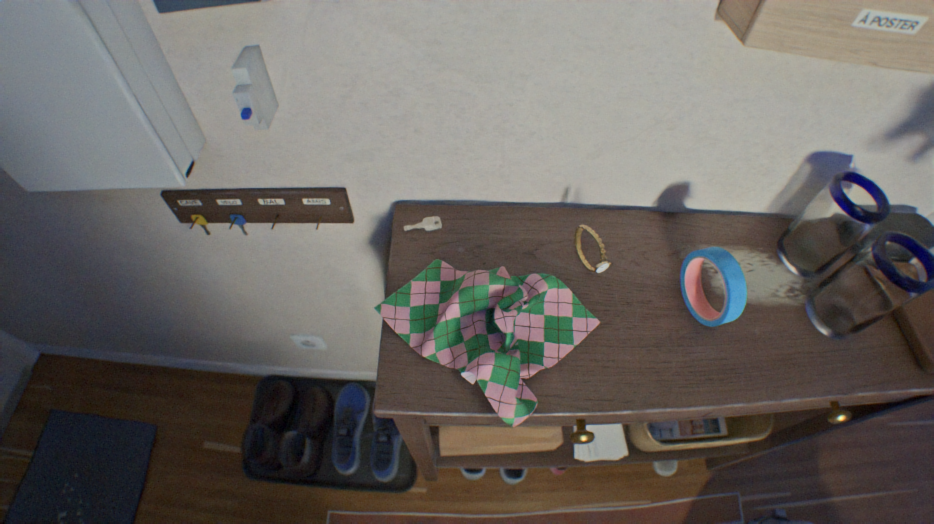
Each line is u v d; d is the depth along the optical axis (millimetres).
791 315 546
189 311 996
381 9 409
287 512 1132
